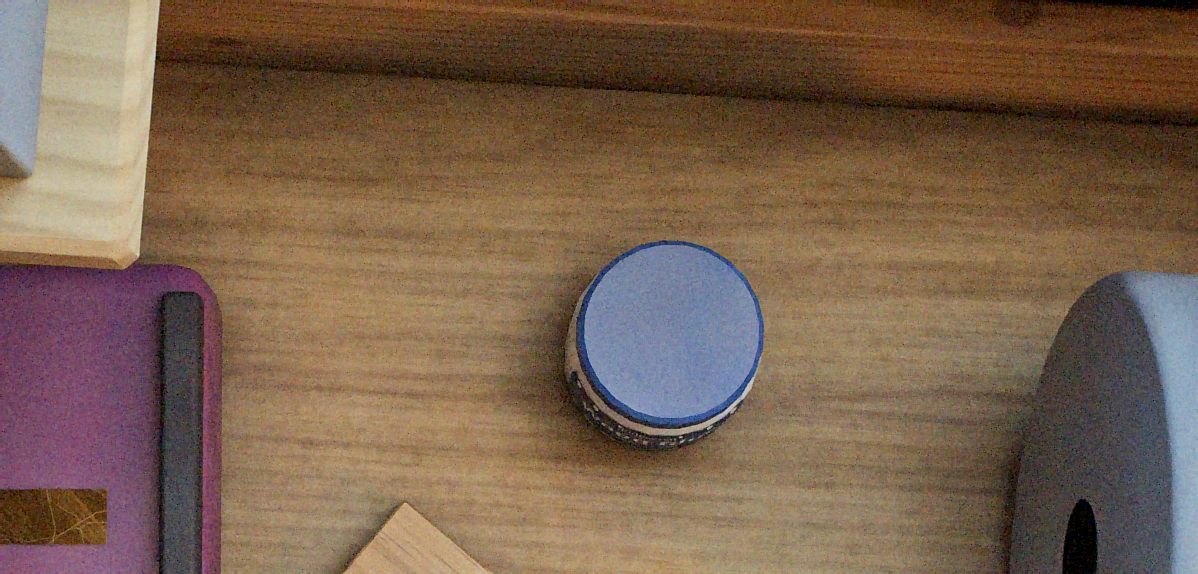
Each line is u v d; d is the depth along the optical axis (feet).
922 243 2.632
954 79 2.500
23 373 2.423
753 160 2.643
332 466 2.613
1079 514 2.370
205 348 2.457
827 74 2.515
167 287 2.433
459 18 2.389
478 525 2.605
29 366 2.424
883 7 2.357
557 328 2.626
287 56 2.592
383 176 2.644
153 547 2.405
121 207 1.414
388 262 2.634
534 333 2.626
